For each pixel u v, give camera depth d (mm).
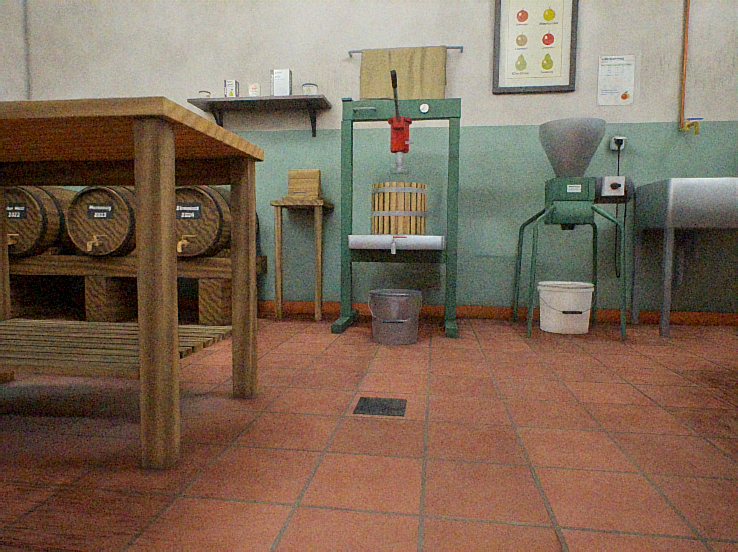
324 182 3309
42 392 1601
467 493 984
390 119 2779
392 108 2792
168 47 3388
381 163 3249
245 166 1505
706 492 996
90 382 1716
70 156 1519
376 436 1266
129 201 2830
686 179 2565
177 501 944
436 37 3145
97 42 3454
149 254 1042
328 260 3343
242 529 855
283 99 3072
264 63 3306
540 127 2739
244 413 1424
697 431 1319
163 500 948
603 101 3035
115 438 1239
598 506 940
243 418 1385
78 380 1739
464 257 3220
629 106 3021
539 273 3163
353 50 3140
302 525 869
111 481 1020
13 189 2902
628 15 2986
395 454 1160
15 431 1277
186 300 3491
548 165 3109
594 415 1434
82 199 2847
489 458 1144
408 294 2351
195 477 1040
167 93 3412
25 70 3519
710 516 909
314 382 1740
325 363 2009
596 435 1285
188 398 1554
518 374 1869
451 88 3155
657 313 3075
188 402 1516
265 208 3376
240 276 1532
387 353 2197
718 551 806
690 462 1132
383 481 1030
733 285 3014
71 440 1224
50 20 3490
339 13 3216
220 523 873
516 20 3062
